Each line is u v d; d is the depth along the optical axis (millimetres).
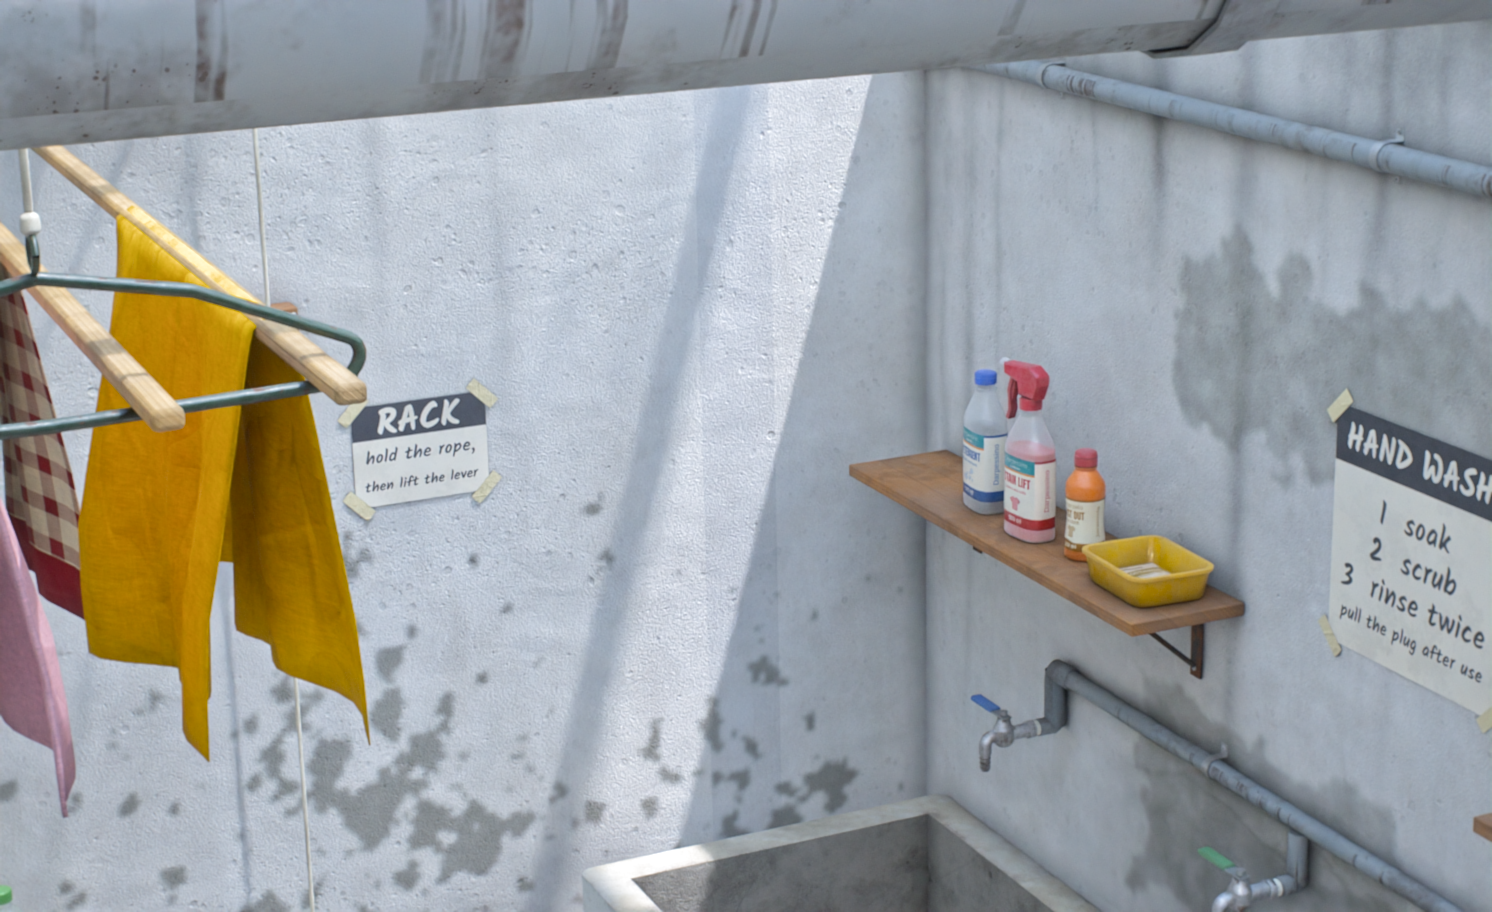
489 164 3683
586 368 3823
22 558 1922
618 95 969
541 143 3707
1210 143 3276
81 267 3484
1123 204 3478
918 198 3978
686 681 4023
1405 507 3015
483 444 3783
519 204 3716
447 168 3659
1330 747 3218
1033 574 3489
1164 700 3554
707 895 3992
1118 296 3521
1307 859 3276
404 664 3821
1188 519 3439
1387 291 2995
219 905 3796
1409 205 2938
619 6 915
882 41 974
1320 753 3239
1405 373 2985
